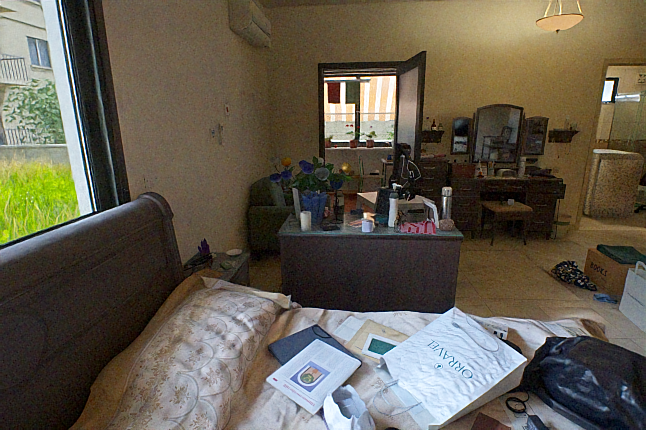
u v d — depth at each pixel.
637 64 4.014
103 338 1.236
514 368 1.113
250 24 3.168
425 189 4.159
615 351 1.076
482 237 4.279
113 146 1.546
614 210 5.005
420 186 4.156
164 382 1.102
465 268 3.387
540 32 3.959
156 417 1.029
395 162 2.723
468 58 4.104
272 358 1.381
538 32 3.961
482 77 4.145
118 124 1.567
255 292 1.589
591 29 3.900
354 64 4.226
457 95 4.224
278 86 4.389
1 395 0.867
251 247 3.557
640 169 4.790
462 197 4.093
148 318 1.508
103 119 1.489
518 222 4.216
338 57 4.234
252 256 3.767
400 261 2.065
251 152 3.722
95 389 1.115
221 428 1.047
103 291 1.257
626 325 2.384
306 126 4.488
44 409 0.980
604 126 6.638
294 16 4.157
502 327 1.444
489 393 1.131
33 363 0.961
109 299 1.283
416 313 1.570
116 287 1.326
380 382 1.251
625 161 4.812
